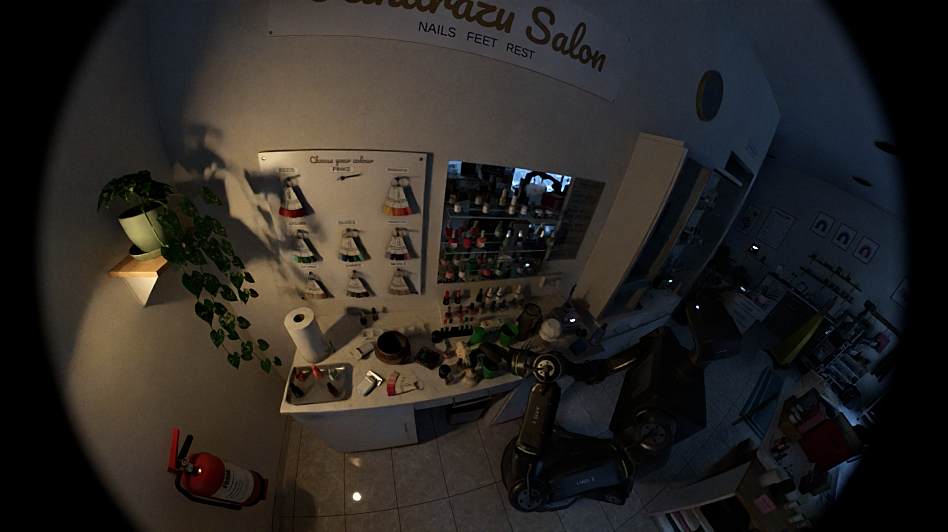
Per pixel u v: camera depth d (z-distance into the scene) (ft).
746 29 2.117
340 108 1.902
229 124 1.563
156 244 1.123
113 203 0.840
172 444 0.934
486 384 2.752
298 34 1.376
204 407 1.663
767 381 5.356
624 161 3.270
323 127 1.944
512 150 2.691
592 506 3.038
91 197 0.622
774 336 7.878
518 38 1.935
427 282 3.464
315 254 2.598
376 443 3.283
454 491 3.272
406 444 3.686
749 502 1.269
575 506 3.068
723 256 8.830
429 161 2.489
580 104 2.558
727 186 6.306
